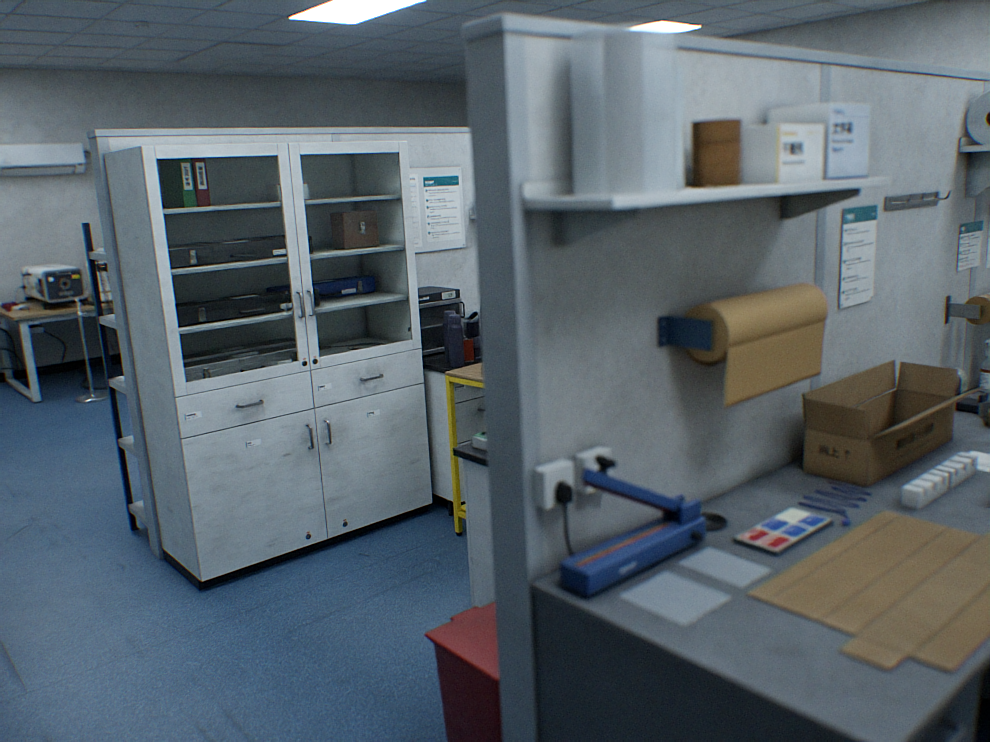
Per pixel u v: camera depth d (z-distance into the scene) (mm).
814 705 1346
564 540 1875
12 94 7998
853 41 7504
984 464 2355
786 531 1964
